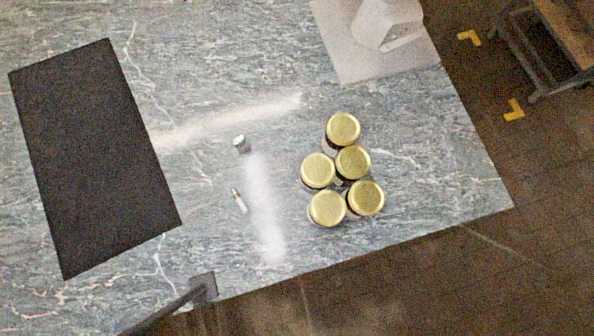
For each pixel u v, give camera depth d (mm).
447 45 1868
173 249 615
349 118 561
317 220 505
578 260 1502
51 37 760
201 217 635
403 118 712
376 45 730
